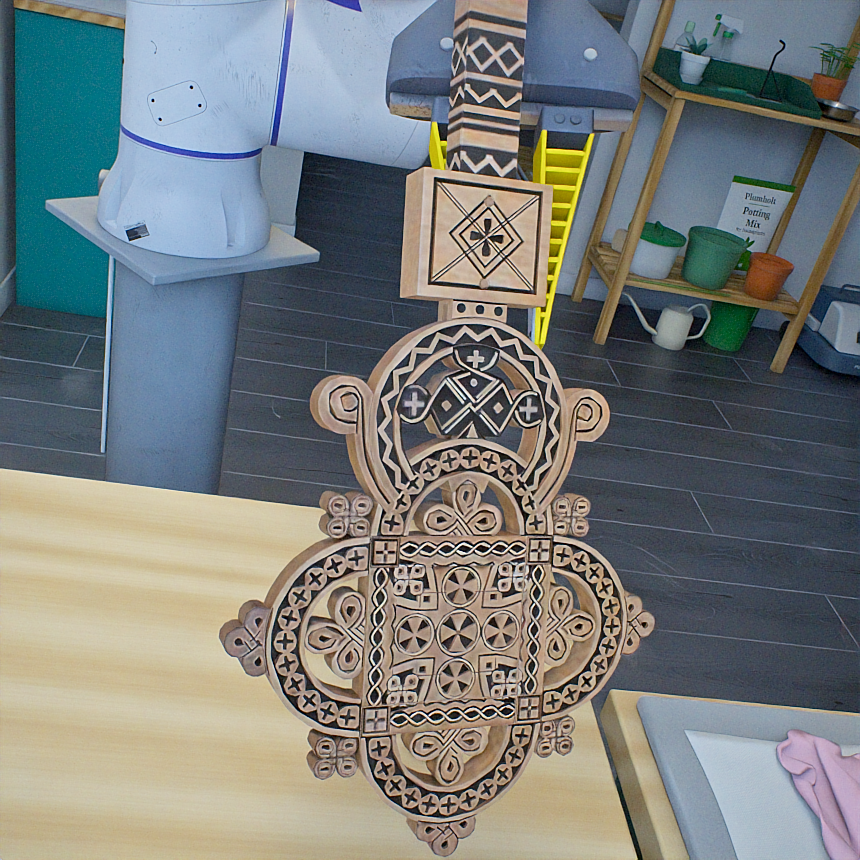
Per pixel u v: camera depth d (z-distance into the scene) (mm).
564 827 540
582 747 595
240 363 2640
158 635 602
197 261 1065
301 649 364
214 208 1061
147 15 970
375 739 378
